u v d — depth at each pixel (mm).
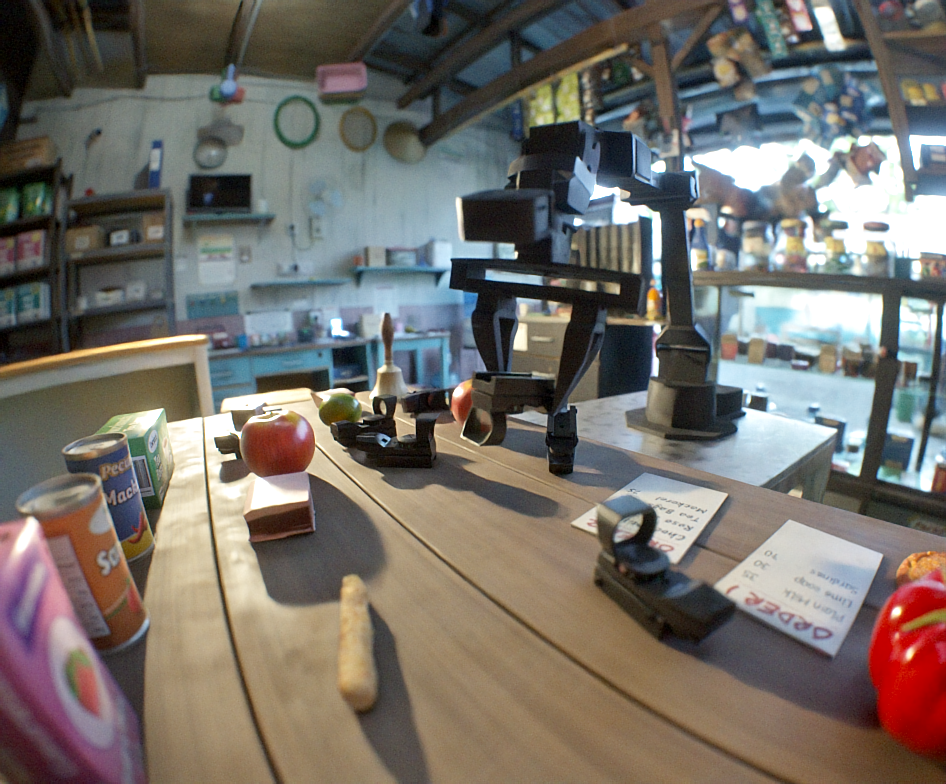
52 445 1082
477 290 319
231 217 2245
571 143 269
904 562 170
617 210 3841
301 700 143
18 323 1469
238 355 2224
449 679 162
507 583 233
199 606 193
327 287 2995
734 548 246
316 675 158
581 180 266
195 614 186
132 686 124
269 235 2647
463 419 516
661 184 441
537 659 172
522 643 184
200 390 1319
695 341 645
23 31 823
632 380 1846
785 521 269
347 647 161
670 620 169
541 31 2244
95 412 1223
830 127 1254
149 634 161
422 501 344
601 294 276
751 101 2074
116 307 1813
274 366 2385
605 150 301
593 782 106
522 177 273
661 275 1831
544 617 202
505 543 277
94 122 1623
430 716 141
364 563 253
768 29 976
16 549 68
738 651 158
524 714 141
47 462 1064
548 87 1784
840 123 1207
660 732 123
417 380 3551
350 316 3153
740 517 285
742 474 475
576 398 1789
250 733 120
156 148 1791
